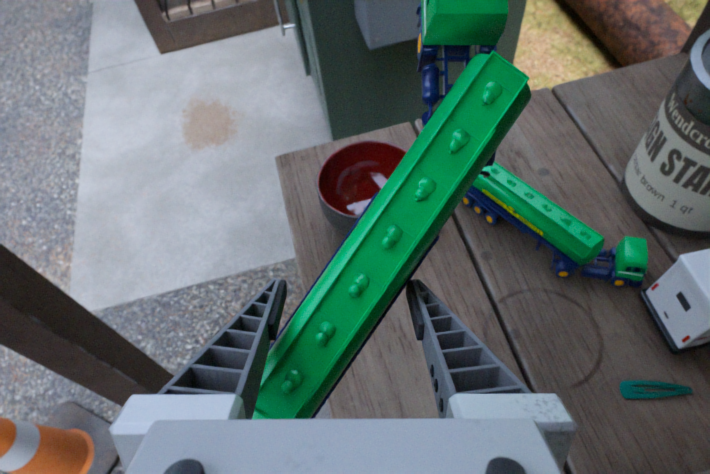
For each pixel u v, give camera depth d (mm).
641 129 447
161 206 1652
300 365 143
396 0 869
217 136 1796
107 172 1766
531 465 73
